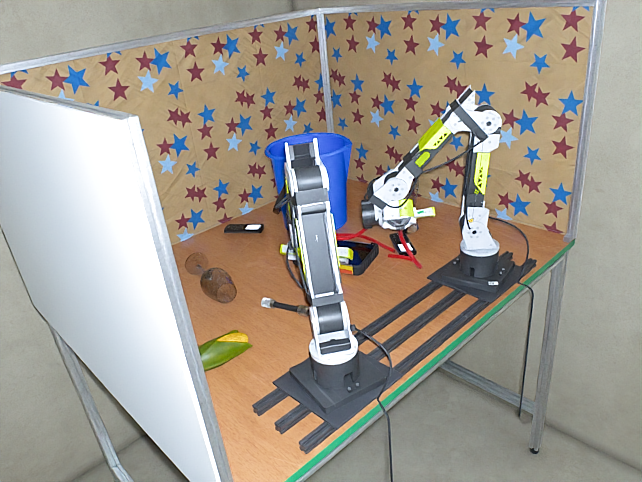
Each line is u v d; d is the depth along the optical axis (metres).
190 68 1.618
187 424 0.770
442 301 1.271
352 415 0.969
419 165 1.197
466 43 1.525
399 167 1.251
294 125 1.963
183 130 1.661
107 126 0.546
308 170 0.951
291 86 1.902
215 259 1.630
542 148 1.481
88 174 0.654
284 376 1.082
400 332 1.181
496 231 1.599
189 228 1.779
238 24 1.669
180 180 1.705
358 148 2.022
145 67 1.522
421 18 1.601
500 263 1.354
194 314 1.370
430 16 1.576
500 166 1.602
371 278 1.436
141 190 0.567
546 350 1.700
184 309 0.649
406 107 1.777
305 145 0.993
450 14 1.525
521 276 1.275
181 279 1.541
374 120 1.906
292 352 1.191
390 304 1.317
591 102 1.322
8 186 1.082
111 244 0.697
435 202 1.835
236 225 1.803
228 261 1.609
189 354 0.674
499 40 1.449
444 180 1.780
